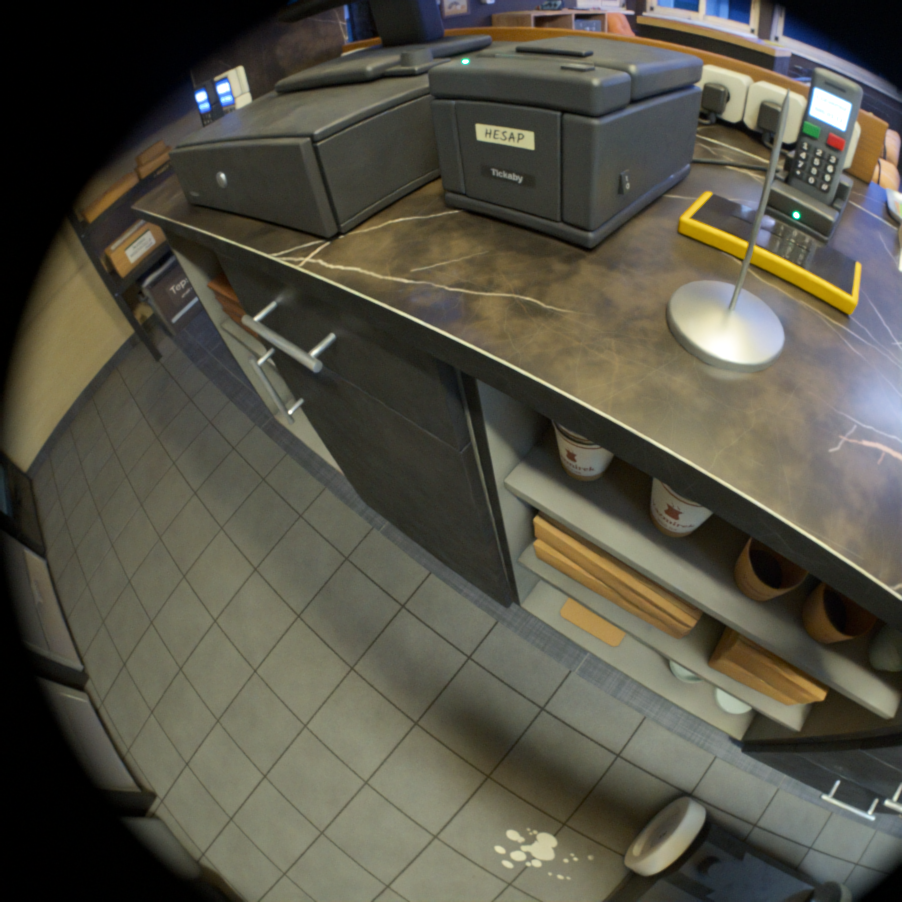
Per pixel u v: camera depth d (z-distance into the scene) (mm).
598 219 300
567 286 307
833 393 259
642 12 3013
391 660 1064
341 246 351
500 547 743
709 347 265
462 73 238
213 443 1398
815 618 428
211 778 871
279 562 1189
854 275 299
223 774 883
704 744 937
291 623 1106
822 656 439
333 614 1119
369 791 899
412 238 347
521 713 1000
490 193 326
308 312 453
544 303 298
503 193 319
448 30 600
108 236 1272
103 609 1092
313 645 1078
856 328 291
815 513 221
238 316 887
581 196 284
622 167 283
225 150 314
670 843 673
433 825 862
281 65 649
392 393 476
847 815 778
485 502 605
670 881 640
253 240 379
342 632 1097
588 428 272
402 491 780
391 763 938
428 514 785
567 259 323
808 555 226
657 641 712
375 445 671
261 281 473
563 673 1043
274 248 364
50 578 1132
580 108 226
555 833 852
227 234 398
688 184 392
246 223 404
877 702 401
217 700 988
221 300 871
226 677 1022
